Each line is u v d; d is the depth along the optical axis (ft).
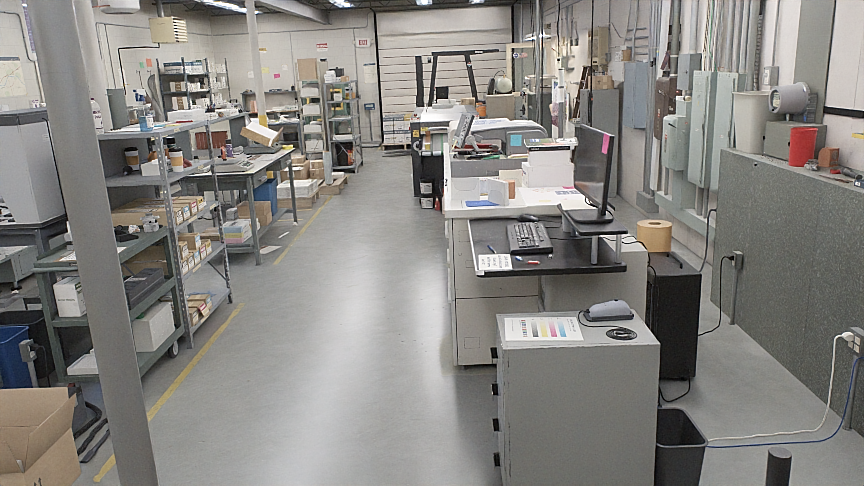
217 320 16.141
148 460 1.297
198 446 10.727
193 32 45.279
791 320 12.053
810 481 9.125
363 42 48.513
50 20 1.062
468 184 12.504
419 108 32.431
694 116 17.738
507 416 8.181
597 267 8.962
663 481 8.538
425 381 12.532
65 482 9.724
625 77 24.435
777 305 12.549
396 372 12.956
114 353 1.217
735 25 16.107
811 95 12.607
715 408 11.092
